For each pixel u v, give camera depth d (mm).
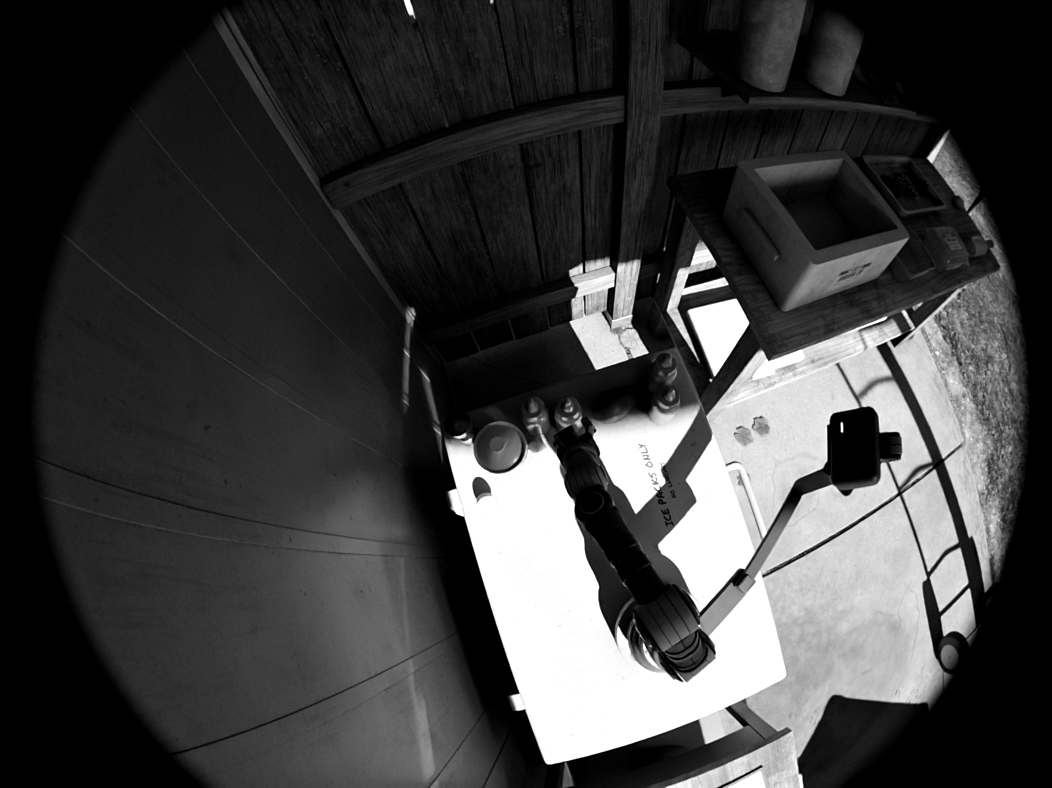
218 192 427
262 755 231
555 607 815
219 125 425
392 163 856
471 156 910
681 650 430
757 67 546
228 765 188
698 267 1722
